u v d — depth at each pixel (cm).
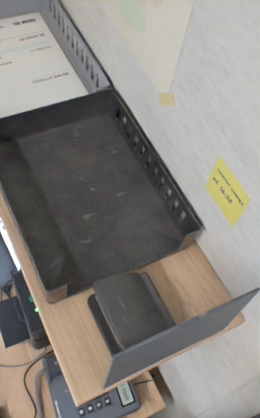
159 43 68.0
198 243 78.6
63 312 70.2
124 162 85.5
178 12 61.1
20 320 112.2
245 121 56.0
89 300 69.9
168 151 77.2
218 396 94.1
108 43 84.7
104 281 65.9
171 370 116.8
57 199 79.9
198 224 73.0
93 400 112.3
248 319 72.0
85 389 64.9
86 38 93.7
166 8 63.3
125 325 62.9
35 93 91.7
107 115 91.0
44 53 97.7
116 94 85.9
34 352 120.4
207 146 65.6
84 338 68.5
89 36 91.9
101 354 67.6
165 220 79.9
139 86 79.0
